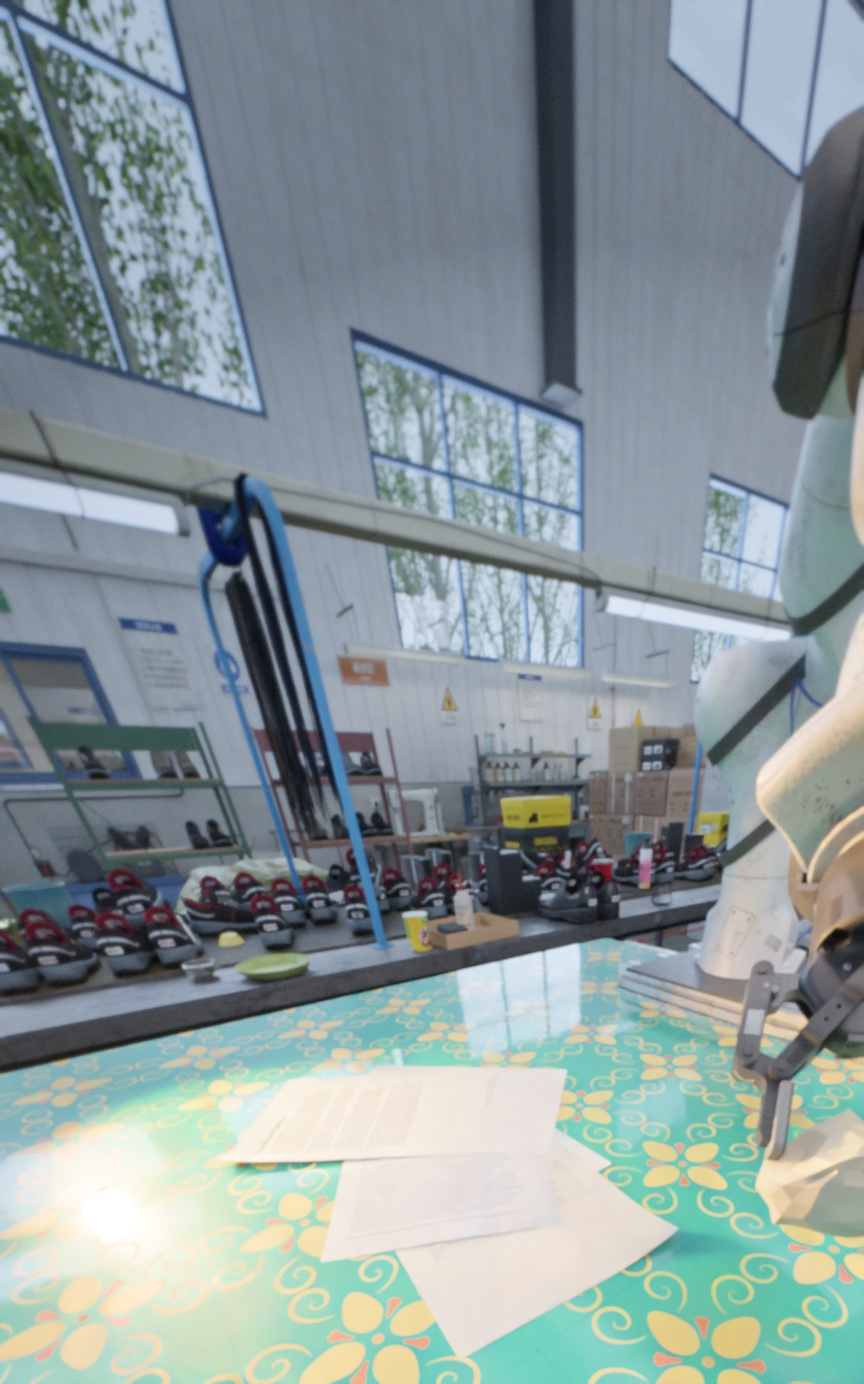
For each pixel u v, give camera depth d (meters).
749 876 0.754
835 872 0.260
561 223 4.072
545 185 3.998
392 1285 0.395
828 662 0.580
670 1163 0.514
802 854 0.275
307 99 3.318
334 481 4.184
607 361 4.803
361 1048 0.760
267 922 1.627
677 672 6.719
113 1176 0.517
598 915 1.950
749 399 5.647
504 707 5.730
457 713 5.477
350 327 3.862
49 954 1.356
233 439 3.796
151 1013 1.266
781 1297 0.378
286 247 3.535
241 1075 0.696
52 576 3.634
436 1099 0.625
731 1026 0.798
